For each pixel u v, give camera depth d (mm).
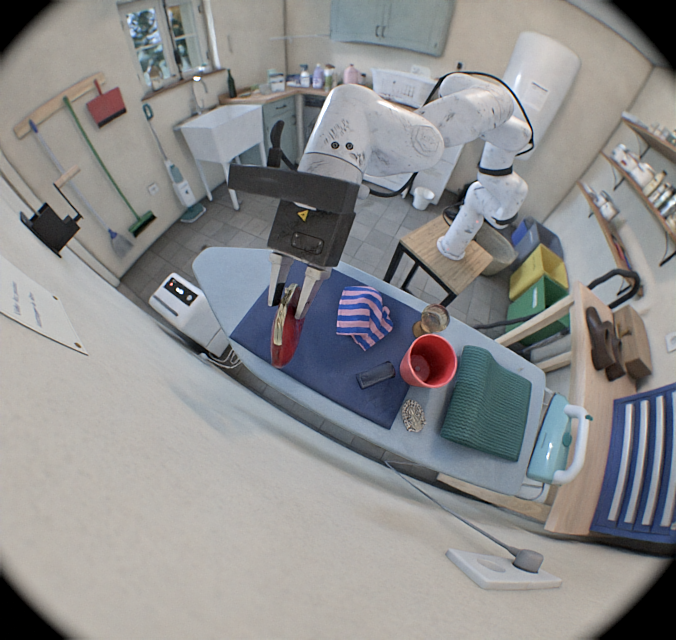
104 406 123
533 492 743
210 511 106
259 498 164
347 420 444
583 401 450
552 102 734
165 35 650
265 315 536
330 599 67
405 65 1331
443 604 72
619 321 553
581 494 313
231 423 363
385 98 1421
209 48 1016
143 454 114
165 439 158
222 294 559
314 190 158
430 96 300
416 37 925
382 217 1973
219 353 1323
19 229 174
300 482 266
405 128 193
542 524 544
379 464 1089
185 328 942
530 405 454
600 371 491
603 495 278
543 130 969
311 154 204
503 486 366
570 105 794
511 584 86
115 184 1098
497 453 389
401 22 847
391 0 690
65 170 718
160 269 1637
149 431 149
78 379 118
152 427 159
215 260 607
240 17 883
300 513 173
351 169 209
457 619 53
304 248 241
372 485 464
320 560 106
